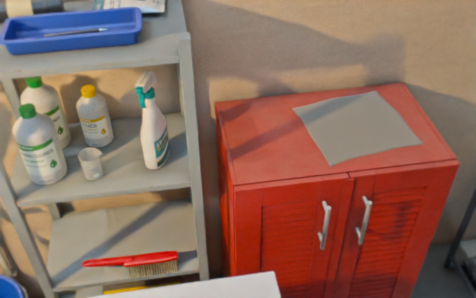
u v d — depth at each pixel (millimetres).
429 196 1436
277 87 1602
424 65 1629
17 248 1905
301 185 1332
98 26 1201
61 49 1125
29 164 1315
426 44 1578
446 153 1394
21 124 1259
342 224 1454
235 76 1553
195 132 1251
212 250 2080
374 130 1471
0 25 1227
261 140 1449
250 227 1411
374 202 1424
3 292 1933
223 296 1289
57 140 1324
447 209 2129
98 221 1764
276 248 1501
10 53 1115
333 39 1518
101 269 1617
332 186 1351
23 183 1369
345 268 1606
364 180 1354
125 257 1565
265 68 1550
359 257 1594
